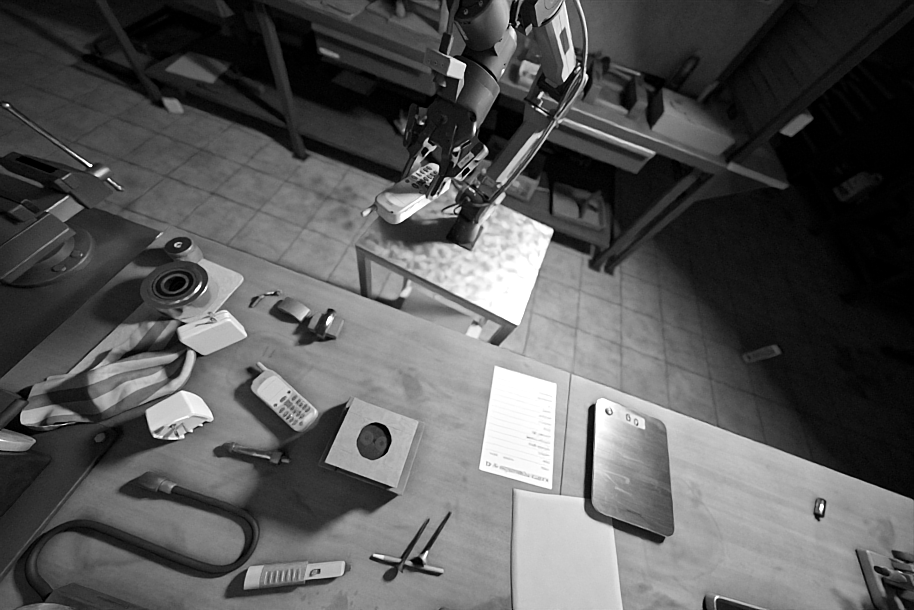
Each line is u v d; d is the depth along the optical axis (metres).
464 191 0.705
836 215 2.797
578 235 1.959
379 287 1.742
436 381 0.639
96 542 0.435
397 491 0.499
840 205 2.907
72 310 0.618
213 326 0.526
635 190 2.700
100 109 1.983
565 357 1.752
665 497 0.596
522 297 0.770
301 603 0.444
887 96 2.689
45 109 1.899
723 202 2.882
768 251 2.638
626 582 0.532
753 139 1.290
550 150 2.310
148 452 0.494
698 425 0.705
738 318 2.173
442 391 0.631
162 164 1.867
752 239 2.679
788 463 0.702
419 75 1.429
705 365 1.916
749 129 1.366
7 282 0.587
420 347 0.668
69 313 0.614
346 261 1.783
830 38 1.163
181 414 0.468
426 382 0.634
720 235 2.617
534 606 0.492
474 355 0.683
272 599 0.441
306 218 1.877
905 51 3.341
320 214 1.912
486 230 0.859
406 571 0.484
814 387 1.998
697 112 1.370
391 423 0.495
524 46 1.549
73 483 0.452
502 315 0.733
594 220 2.044
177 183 1.821
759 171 1.377
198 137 2.027
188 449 0.506
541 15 0.368
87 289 0.642
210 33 2.414
